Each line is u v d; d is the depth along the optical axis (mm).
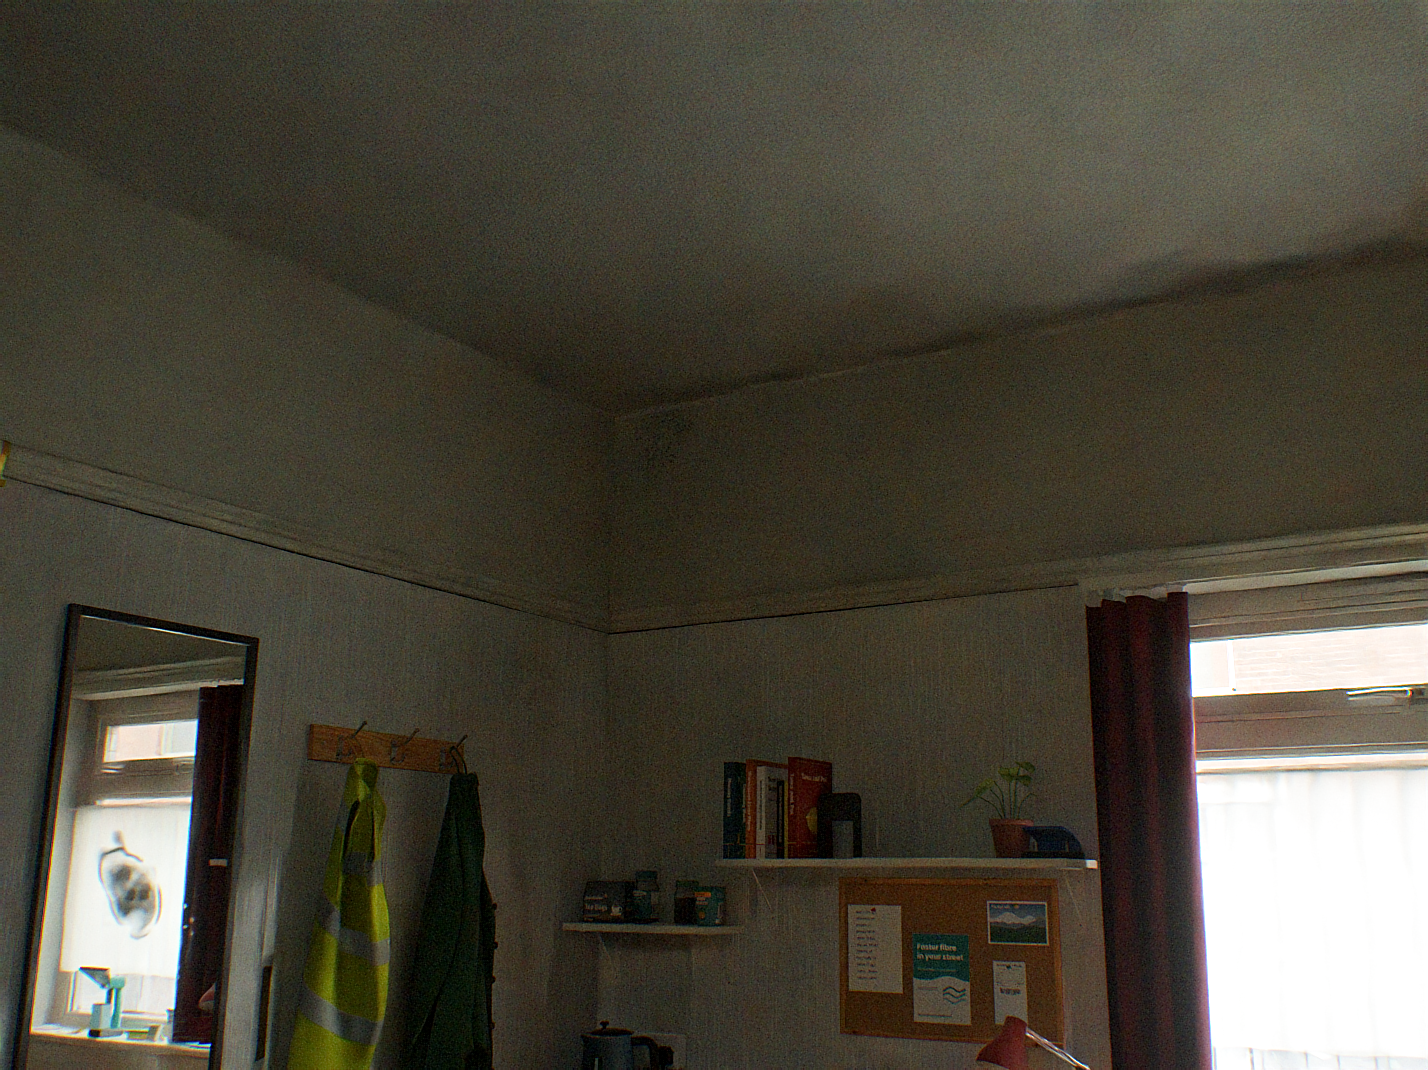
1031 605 3516
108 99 2626
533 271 3345
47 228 2770
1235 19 2350
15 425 2664
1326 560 3084
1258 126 2678
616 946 3952
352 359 3436
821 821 3561
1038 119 2661
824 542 3872
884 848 3590
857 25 2377
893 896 3539
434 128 2715
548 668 3942
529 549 3932
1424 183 2886
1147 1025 3110
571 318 3620
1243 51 2439
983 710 3526
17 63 2513
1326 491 3198
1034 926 3334
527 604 3878
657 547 4173
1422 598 3167
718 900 3685
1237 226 3082
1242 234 3119
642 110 2645
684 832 3917
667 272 3343
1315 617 3291
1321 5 2310
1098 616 3379
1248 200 2965
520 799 3775
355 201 3010
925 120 2669
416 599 3527
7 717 2583
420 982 3271
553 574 4011
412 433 3585
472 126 2707
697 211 3039
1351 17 2341
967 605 3608
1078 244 3176
